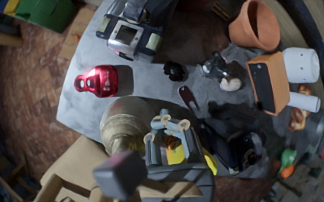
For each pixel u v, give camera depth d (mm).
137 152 65
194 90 296
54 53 879
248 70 308
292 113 384
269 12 204
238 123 230
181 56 277
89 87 233
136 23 142
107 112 203
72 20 864
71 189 265
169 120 156
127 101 228
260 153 188
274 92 250
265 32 246
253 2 192
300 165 1910
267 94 279
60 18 709
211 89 305
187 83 290
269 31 235
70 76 232
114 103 226
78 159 260
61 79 945
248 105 338
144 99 277
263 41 250
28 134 895
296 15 240
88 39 228
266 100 291
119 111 196
